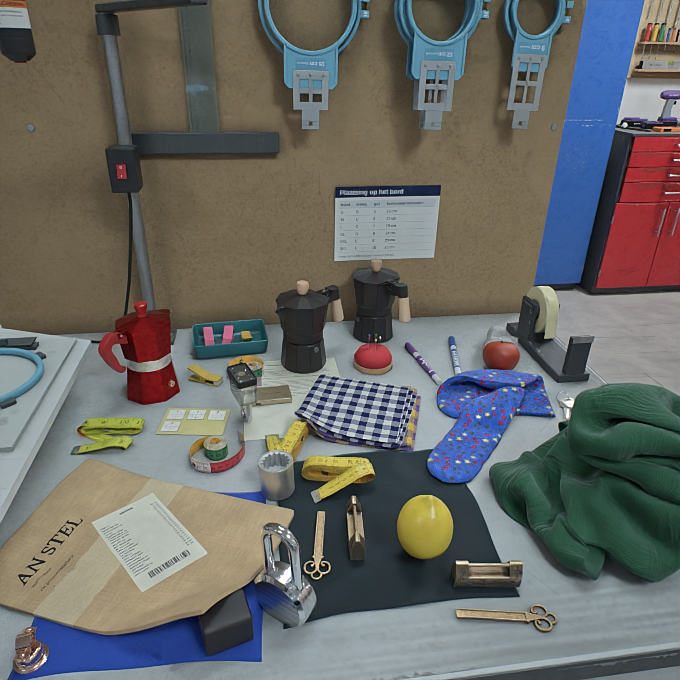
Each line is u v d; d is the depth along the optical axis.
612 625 0.563
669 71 3.468
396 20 0.932
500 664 0.525
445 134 1.053
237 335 1.124
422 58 0.923
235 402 0.913
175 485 0.727
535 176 1.116
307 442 0.821
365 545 0.646
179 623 0.556
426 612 0.573
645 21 3.371
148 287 1.050
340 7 0.934
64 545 0.634
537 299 1.069
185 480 0.744
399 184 1.084
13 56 0.520
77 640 0.538
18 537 0.641
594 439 0.624
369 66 0.981
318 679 0.510
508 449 0.814
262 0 0.914
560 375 0.976
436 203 1.111
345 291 1.171
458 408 0.891
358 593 0.588
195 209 1.050
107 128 0.967
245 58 0.948
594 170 3.330
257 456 0.791
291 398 0.909
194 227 1.065
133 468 0.764
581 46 3.001
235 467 0.769
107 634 0.537
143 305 0.864
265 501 0.709
